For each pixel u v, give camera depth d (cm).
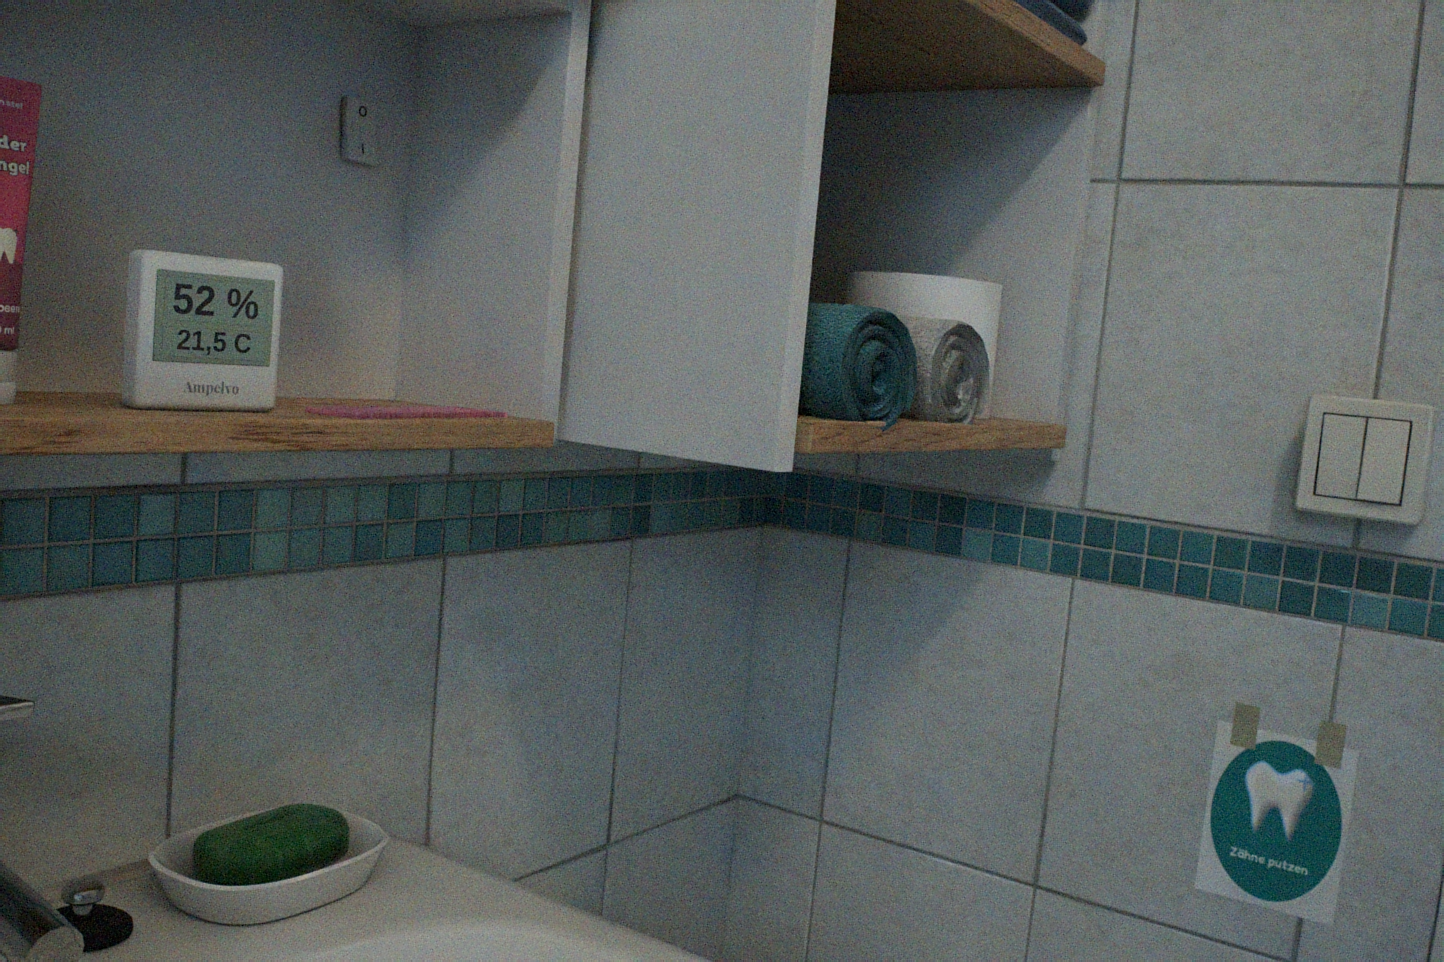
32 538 67.0
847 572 117.8
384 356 82.7
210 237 71.7
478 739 95.6
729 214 72.7
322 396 79.2
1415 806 92.4
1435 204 90.4
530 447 74.9
